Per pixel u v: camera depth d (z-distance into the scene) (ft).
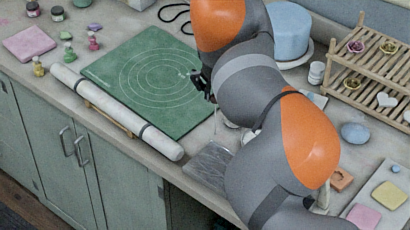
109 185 6.453
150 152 5.433
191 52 6.279
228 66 3.933
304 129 3.446
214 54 4.525
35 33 6.456
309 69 6.146
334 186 5.126
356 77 6.064
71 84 5.797
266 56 3.986
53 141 6.745
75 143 6.077
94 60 6.255
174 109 5.739
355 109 5.771
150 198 5.993
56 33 6.548
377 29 5.941
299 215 3.402
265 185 3.479
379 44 5.609
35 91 6.067
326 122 3.511
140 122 5.408
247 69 3.861
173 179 5.273
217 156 5.329
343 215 4.928
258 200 3.495
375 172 5.219
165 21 6.650
